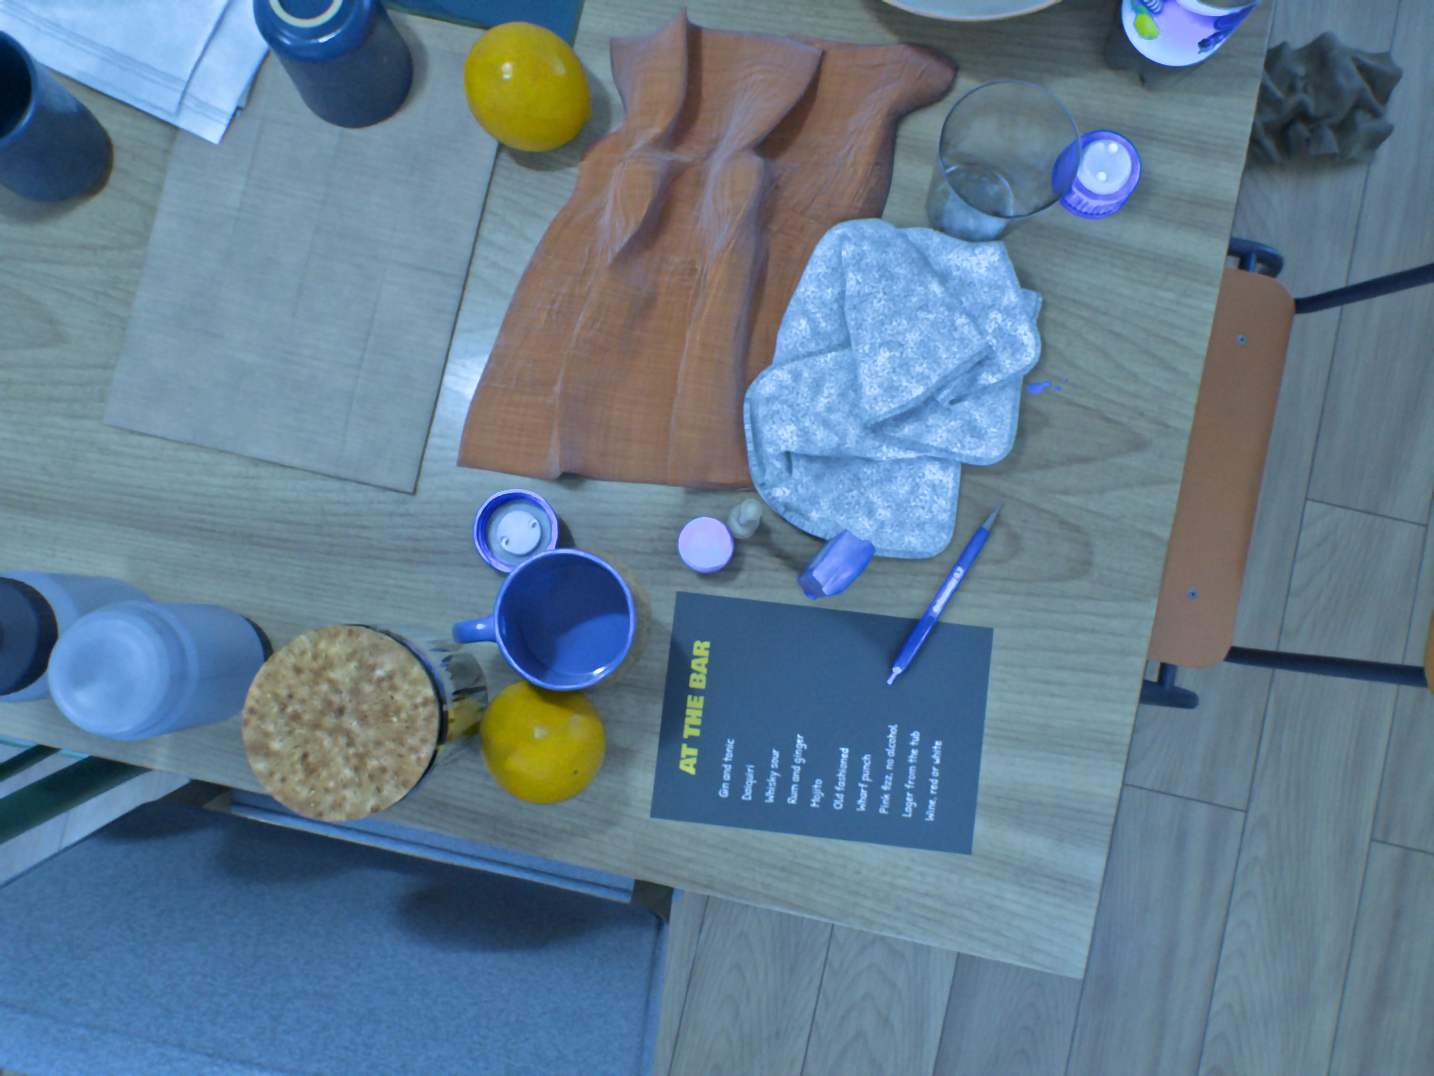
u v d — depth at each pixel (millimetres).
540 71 747
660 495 806
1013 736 798
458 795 791
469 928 823
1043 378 815
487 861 1059
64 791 922
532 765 714
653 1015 780
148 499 802
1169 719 1547
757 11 831
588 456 799
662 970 861
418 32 827
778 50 818
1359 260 1594
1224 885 1533
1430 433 1578
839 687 798
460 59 822
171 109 807
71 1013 628
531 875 1060
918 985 1519
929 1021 1516
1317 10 1618
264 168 815
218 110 810
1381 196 1601
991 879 791
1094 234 823
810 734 796
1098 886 791
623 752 794
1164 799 1540
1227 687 1551
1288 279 1591
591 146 819
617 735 795
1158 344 818
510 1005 727
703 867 789
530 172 821
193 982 674
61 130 748
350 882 866
